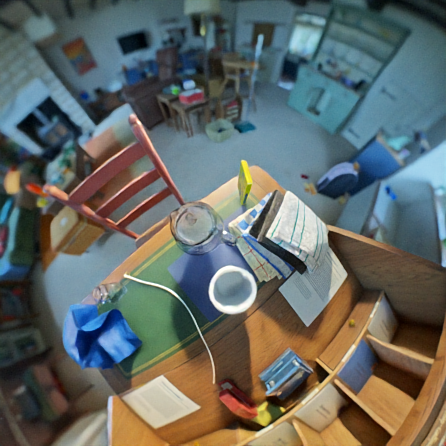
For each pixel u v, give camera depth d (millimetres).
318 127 1768
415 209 553
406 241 528
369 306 209
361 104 1115
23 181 820
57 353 557
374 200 721
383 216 650
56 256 932
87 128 1590
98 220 381
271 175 1306
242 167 262
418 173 458
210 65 1382
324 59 975
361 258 240
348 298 261
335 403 113
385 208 677
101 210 372
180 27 1183
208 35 1573
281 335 239
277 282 279
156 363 207
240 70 1653
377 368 128
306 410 117
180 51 1686
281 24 1030
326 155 1501
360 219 773
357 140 1598
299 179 1311
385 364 119
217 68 1443
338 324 240
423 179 436
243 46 1825
